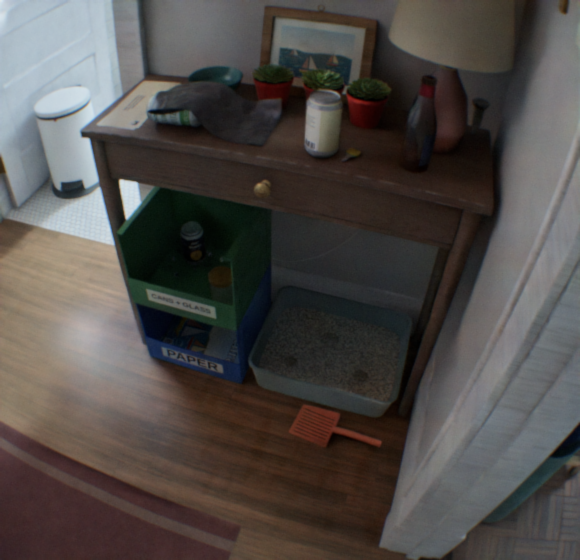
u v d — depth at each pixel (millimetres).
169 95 987
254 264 1339
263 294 1516
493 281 840
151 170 1073
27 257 1854
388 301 1577
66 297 1716
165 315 1601
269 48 1089
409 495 1024
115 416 1402
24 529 1109
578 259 434
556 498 1232
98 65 2295
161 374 1516
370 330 1602
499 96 1038
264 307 1569
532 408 599
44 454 1282
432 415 1152
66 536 1120
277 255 1606
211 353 1556
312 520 1217
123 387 1474
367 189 949
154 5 1112
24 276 1781
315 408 1448
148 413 1418
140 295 1343
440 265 1356
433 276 1392
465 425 702
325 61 1077
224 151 965
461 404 763
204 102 989
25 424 1351
